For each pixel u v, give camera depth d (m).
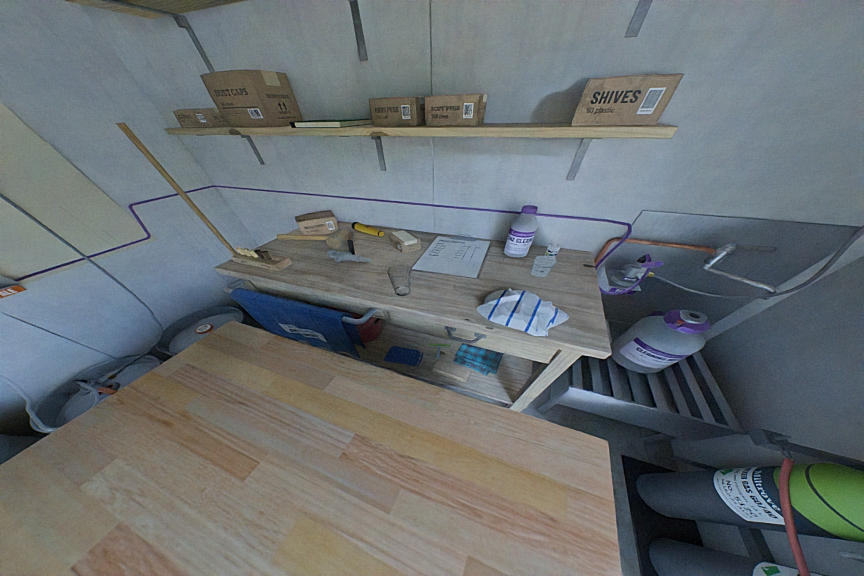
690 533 0.827
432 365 1.176
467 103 0.548
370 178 0.954
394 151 0.843
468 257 0.864
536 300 0.605
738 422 0.823
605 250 0.846
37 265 0.864
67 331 0.984
